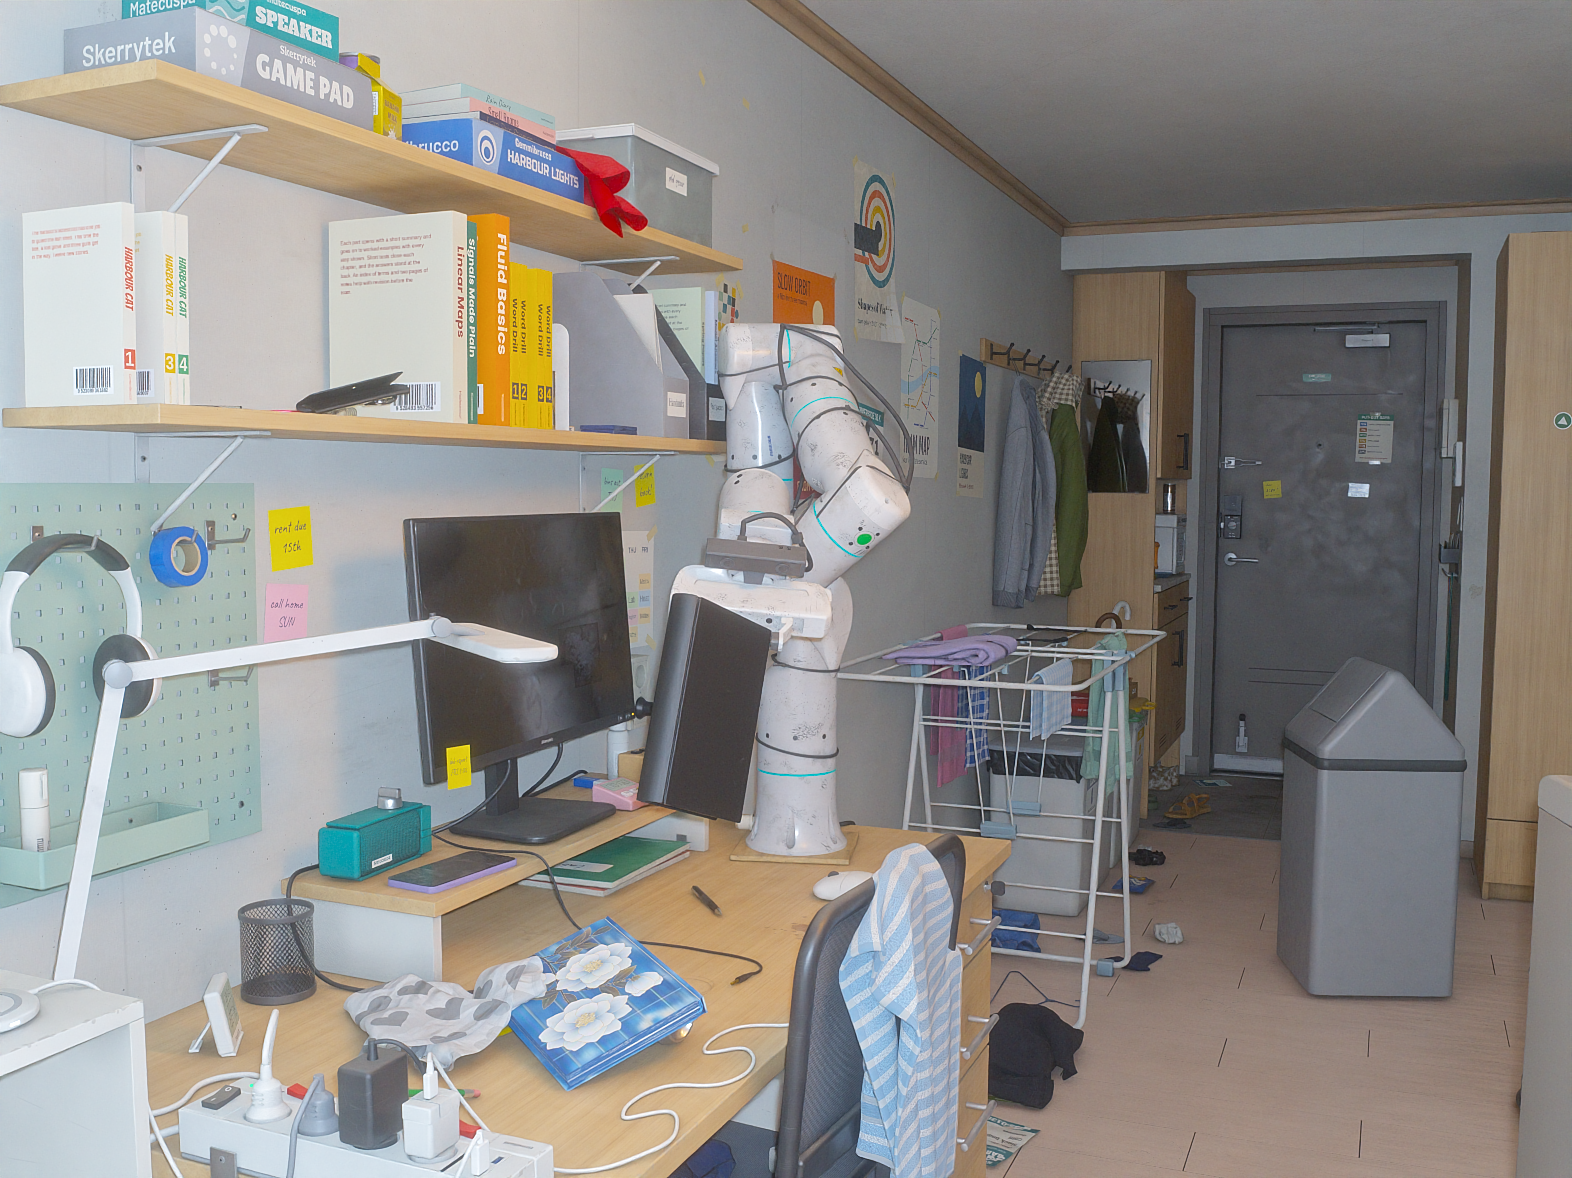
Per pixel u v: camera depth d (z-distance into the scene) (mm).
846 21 3108
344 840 1679
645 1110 1322
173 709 1535
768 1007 1590
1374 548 6385
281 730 1713
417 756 1959
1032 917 4302
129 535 1473
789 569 1798
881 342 3649
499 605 1882
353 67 1674
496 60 2068
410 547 1716
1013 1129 2930
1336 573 6454
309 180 1675
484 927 1869
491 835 1894
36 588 1389
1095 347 5724
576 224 1967
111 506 1450
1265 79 3503
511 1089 1364
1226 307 6444
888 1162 1514
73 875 1280
